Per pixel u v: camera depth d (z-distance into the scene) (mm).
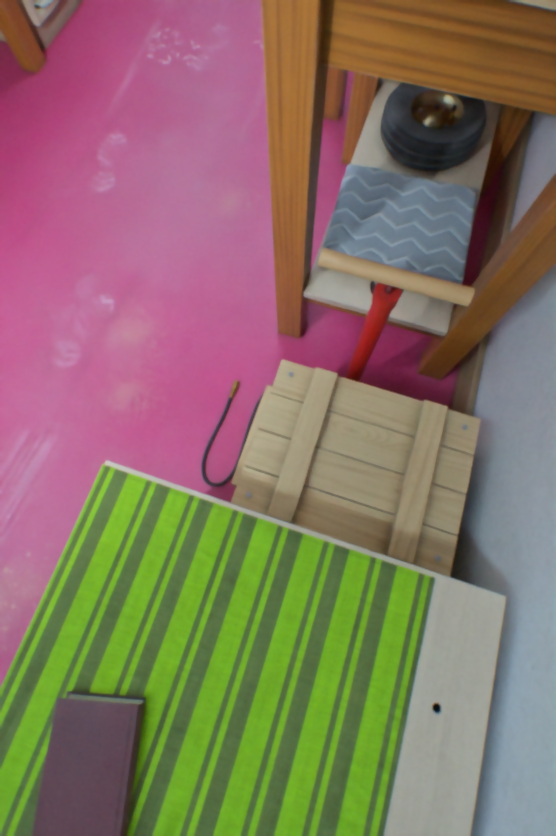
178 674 490
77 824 428
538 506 558
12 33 1302
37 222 1223
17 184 1267
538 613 490
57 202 1245
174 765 463
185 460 1005
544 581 497
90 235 1208
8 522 962
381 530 672
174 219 1223
